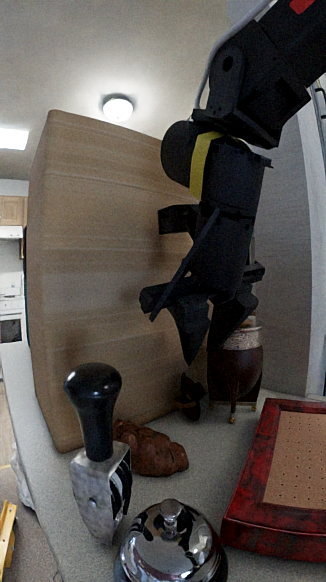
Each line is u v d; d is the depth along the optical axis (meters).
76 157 0.250
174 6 1.001
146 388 0.321
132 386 0.307
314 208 0.362
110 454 0.147
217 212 0.197
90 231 0.267
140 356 0.314
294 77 0.135
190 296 0.228
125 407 0.301
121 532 0.153
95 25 1.089
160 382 0.337
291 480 0.158
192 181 0.213
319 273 0.382
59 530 0.144
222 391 0.321
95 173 0.267
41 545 0.807
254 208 0.198
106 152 0.274
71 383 0.133
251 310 0.260
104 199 0.276
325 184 0.480
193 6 0.995
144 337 0.318
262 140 0.200
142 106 2.053
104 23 1.087
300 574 0.093
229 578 0.108
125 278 0.298
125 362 0.300
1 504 0.966
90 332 0.270
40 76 1.415
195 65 1.522
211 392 0.348
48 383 0.239
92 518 0.136
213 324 0.296
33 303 0.301
